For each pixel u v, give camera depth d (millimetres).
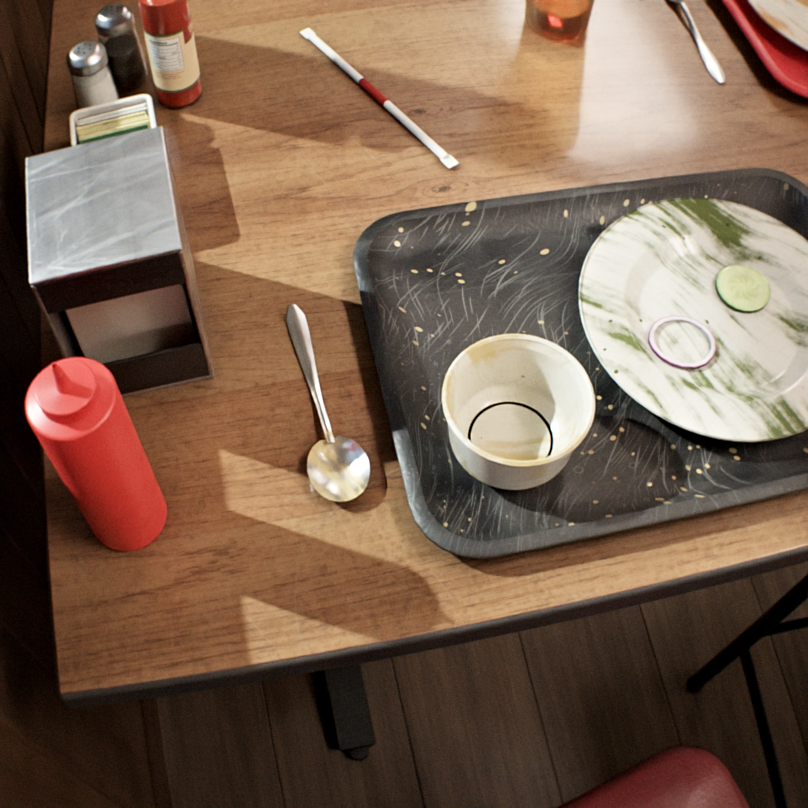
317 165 870
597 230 835
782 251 807
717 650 1411
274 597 673
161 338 750
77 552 685
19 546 849
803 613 1439
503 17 982
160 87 883
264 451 728
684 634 1424
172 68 860
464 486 714
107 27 853
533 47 958
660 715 1363
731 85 942
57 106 912
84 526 695
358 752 1322
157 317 728
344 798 1301
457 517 696
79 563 681
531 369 717
